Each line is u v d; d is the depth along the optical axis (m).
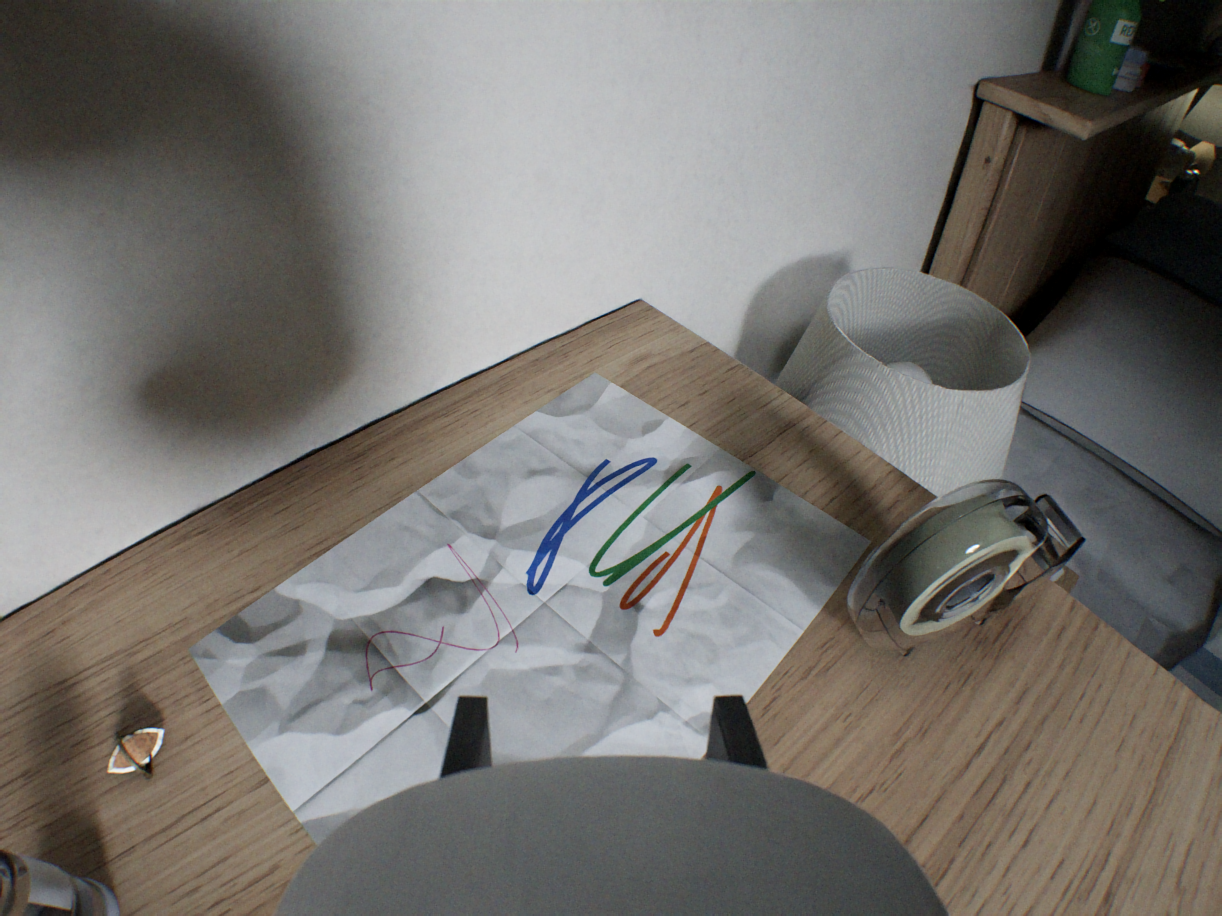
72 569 0.253
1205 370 0.747
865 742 0.214
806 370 0.435
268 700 0.220
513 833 0.051
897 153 0.532
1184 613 0.629
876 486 0.301
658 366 0.361
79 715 0.208
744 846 0.050
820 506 0.292
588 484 0.299
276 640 0.238
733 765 0.064
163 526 0.278
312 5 0.198
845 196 0.514
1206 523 0.653
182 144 0.198
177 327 0.234
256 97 0.206
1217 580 0.648
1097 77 0.577
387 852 0.052
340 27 0.210
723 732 0.087
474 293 0.328
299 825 0.190
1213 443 0.659
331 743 0.211
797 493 0.297
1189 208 1.229
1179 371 0.739
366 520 0.282
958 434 0.377
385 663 0.234
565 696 0.227
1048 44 0.630
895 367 0.444
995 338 0.443
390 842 0.053
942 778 0.203
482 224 0.306
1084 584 0.730
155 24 0.168
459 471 0.303
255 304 0.253
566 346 0.373
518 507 0.289
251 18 0.187
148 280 0.216
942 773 0.204
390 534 0.276
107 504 0.251
